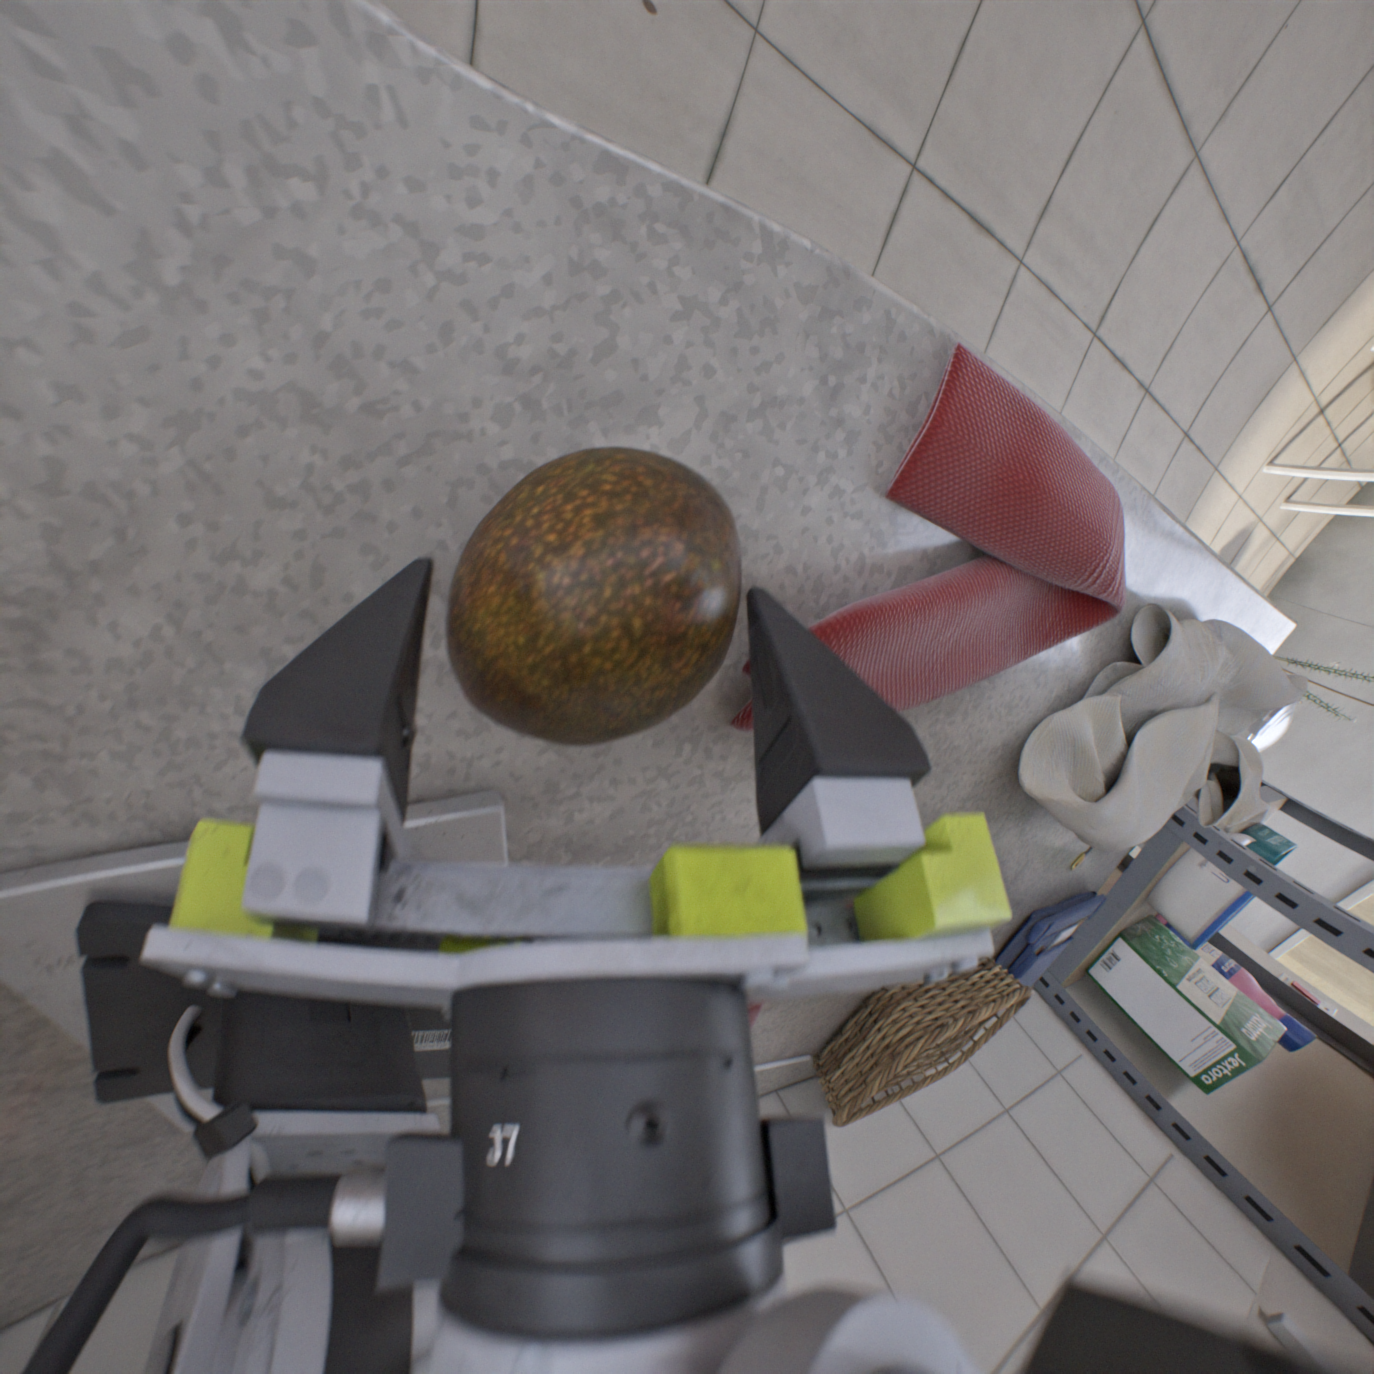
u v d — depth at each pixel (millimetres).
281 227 119
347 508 165
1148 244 1270
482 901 103
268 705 102
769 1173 96
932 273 1110
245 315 125
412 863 114
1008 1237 519
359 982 93
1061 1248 524
